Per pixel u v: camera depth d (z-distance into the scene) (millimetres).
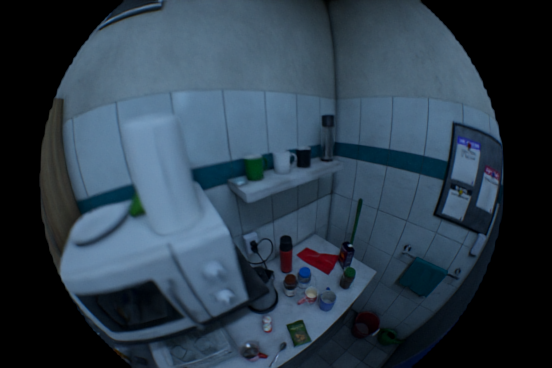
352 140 962
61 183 234
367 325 1034
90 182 359
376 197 913
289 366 559
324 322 588
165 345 426
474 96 270
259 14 529
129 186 458
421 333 485
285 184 630
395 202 810
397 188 785
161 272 224
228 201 715
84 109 284
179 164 268
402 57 540
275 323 610
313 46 751
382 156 822
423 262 623
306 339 505
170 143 244
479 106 261
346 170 1059
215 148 617
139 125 201
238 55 556
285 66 693
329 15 744
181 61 447
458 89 352
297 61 723
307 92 817
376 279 997
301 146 891
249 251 822
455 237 500
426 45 390
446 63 344
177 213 275
